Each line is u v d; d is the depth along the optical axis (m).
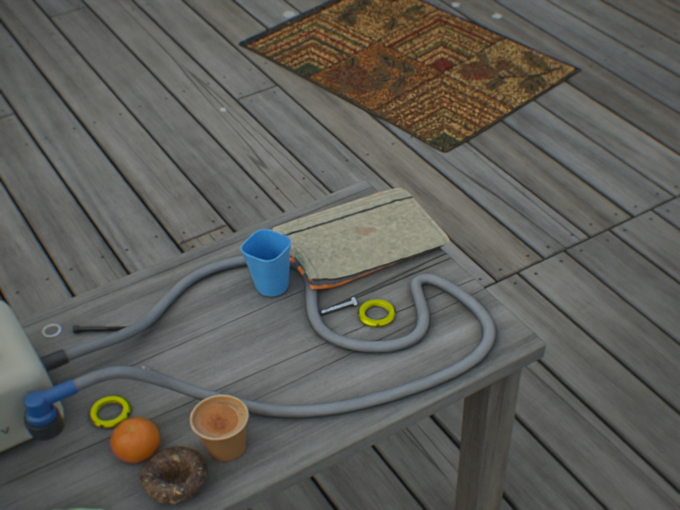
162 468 1.214
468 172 2.630
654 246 2.386
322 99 2.921
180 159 2.728
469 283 1.476
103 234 2.511
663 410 2.021
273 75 3.030
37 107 2.952
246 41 3.180
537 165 2.642
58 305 1.479
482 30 3.166
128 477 1.244
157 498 1.185
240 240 1.570
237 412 1.231
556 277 2.321
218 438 1.193
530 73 2.971
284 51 3.127
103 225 2.532
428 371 1.352
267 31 3.222
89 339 1.424
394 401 1.316
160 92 2.984
